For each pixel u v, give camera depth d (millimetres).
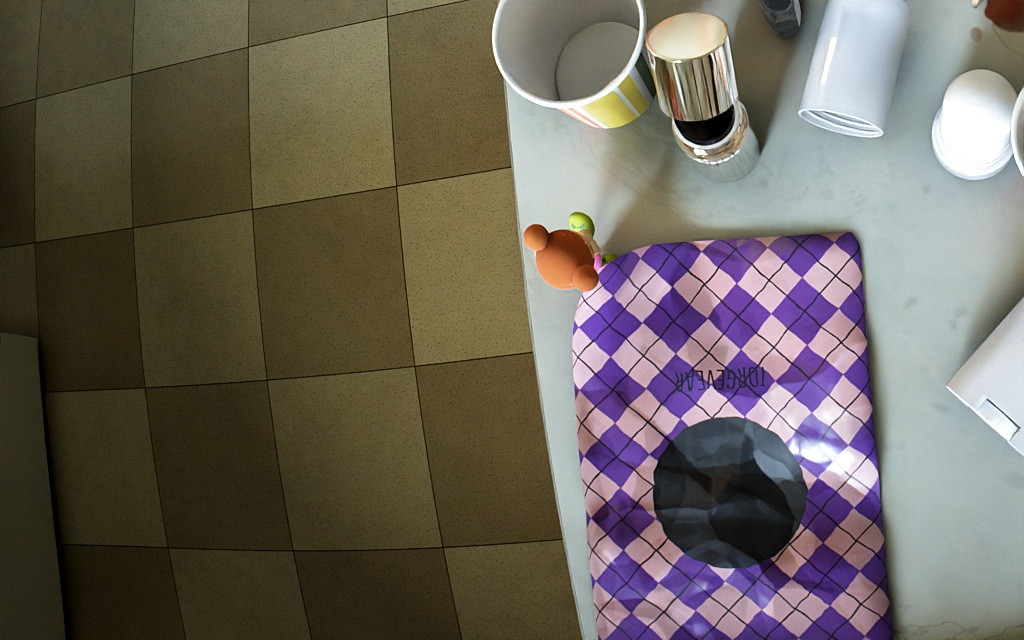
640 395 569
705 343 579
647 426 565
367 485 1383
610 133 615
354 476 1386
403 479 1386
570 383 576
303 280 1466
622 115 593
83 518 1351
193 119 1538
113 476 1374
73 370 1421
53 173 1516
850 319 580
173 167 1517
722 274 589
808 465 557
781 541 547
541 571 1351
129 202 1501
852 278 587
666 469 560
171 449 1390
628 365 574
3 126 1541
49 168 1518
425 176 1507
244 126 1533
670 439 565
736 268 589
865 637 530
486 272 1468
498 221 1488
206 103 1545
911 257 592
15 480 1271
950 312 584
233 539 1353
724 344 578
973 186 602
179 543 1347
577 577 546
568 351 581
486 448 1399
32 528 1278
